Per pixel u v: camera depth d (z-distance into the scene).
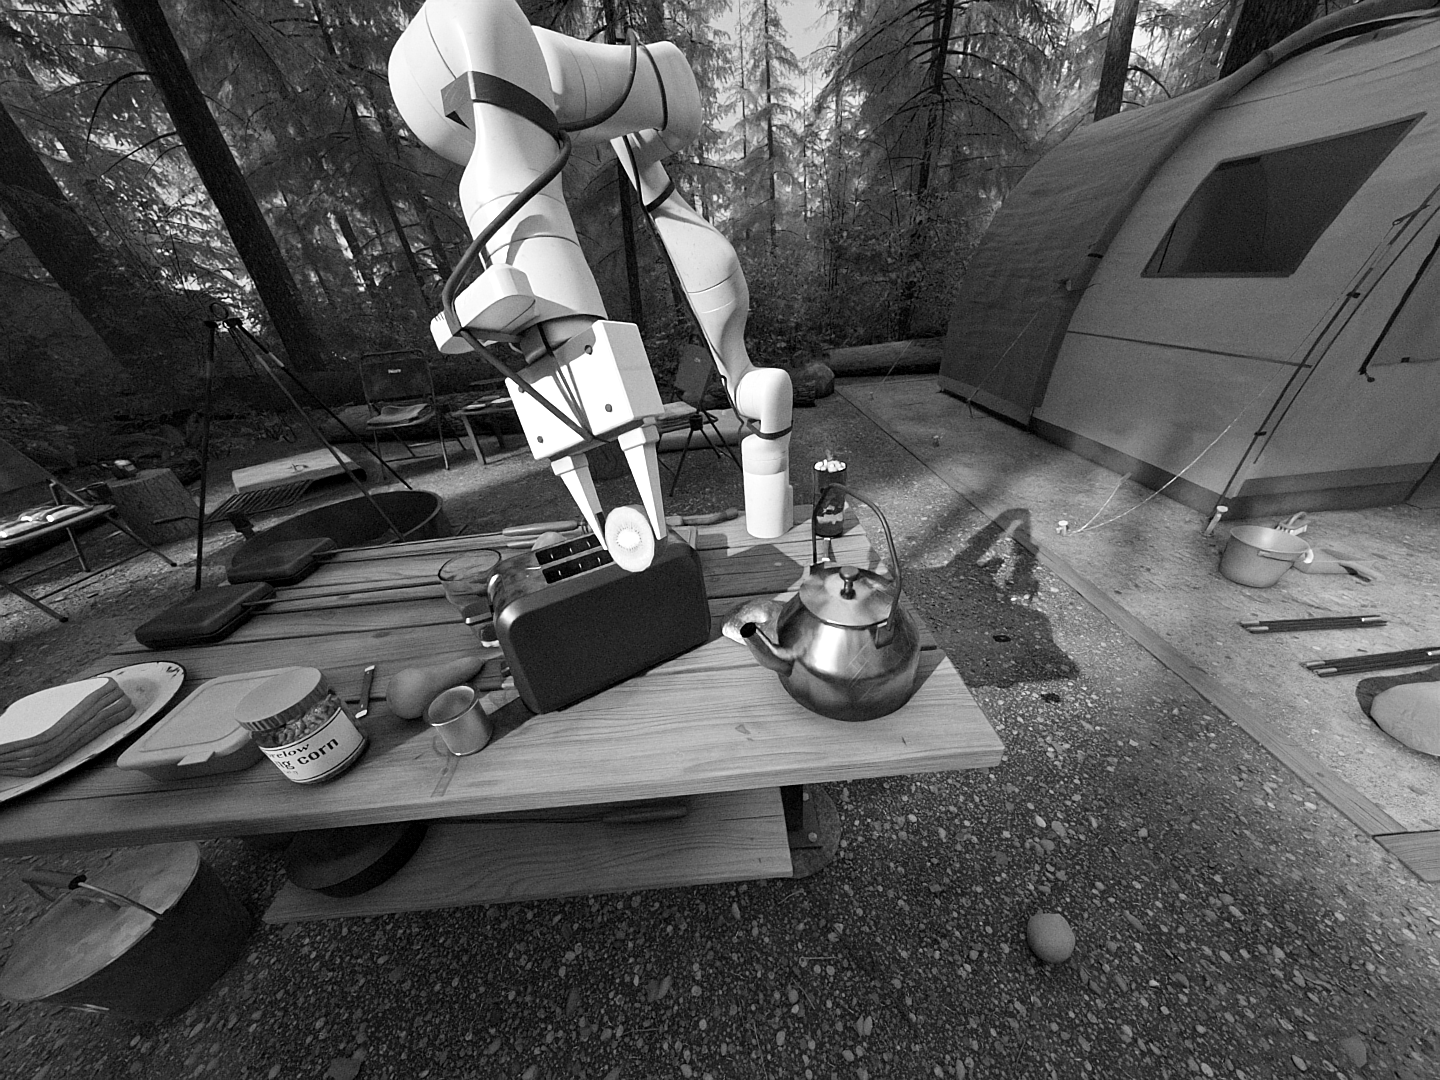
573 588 0.545
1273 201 2.075
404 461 4.170
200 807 0.526
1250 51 4.959
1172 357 2.407
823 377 4.799
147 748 0.540
